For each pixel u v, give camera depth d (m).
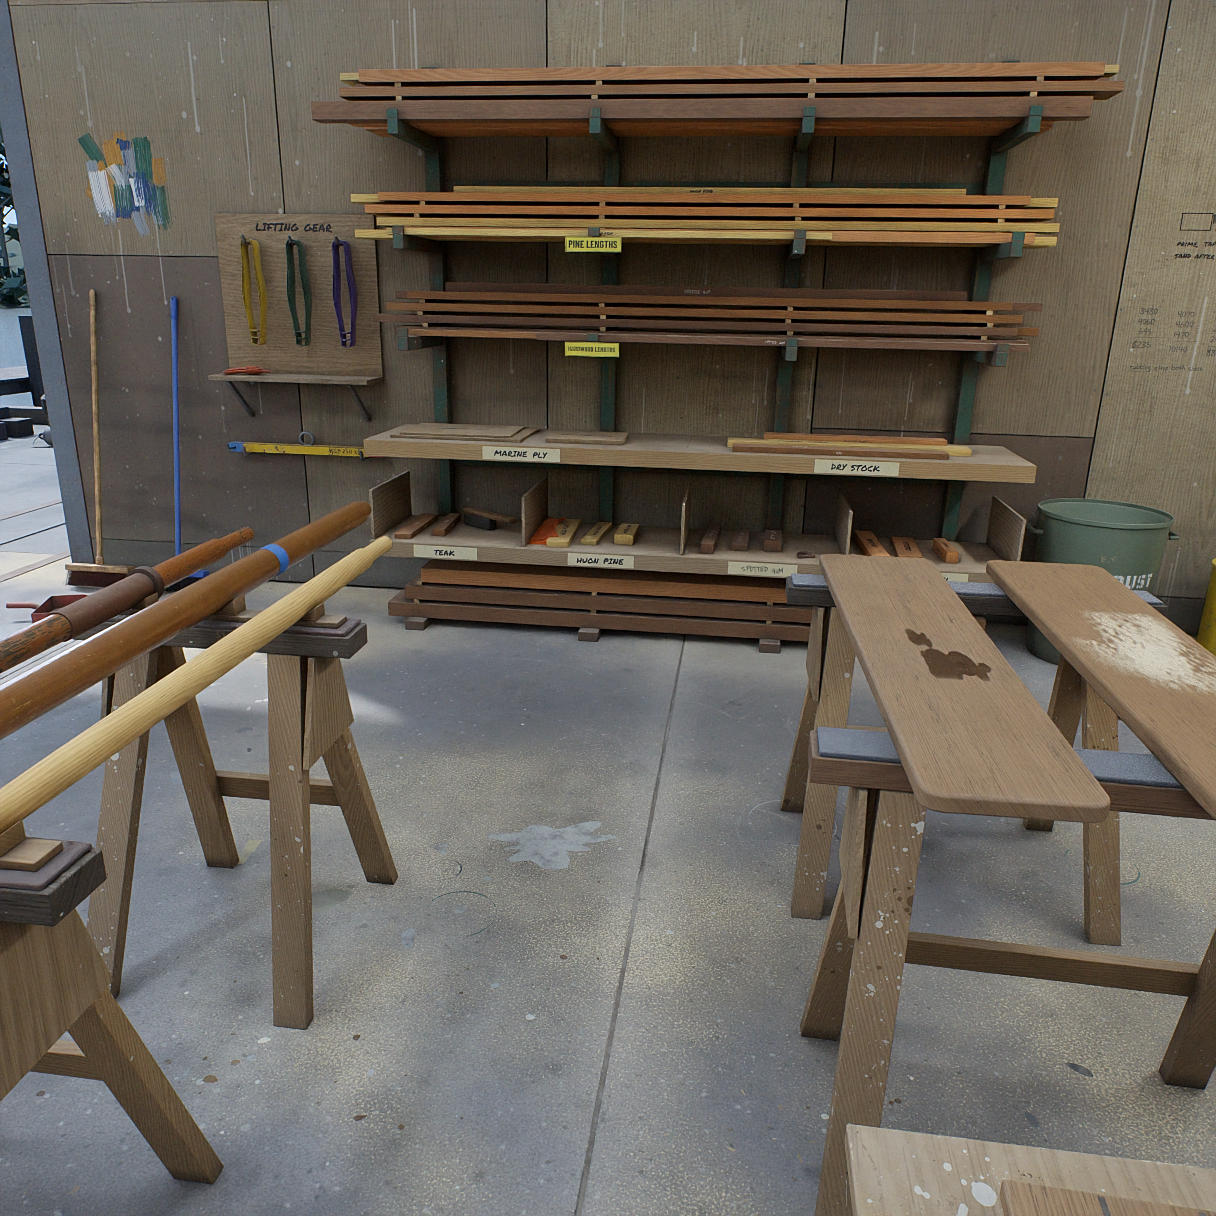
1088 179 3.547
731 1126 1.597
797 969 1.974
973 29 3.453
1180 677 1.547
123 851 1.828
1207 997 1.550
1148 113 3.458
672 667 3.570
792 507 4.067
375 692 3.297
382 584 4.435
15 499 6.150
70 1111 1.601
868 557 2.235
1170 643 1.701
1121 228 3.581
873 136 3.601
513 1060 1.726
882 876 1.332
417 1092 1.653
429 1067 1.707
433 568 3.903
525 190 3.624
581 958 1.994
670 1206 1.454
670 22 3.576
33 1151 1.526
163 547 4.531
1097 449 3.830
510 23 3.651
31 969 1.080
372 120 3.401
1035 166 3.558
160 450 4.382
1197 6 3.341
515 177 3.816
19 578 4.499
